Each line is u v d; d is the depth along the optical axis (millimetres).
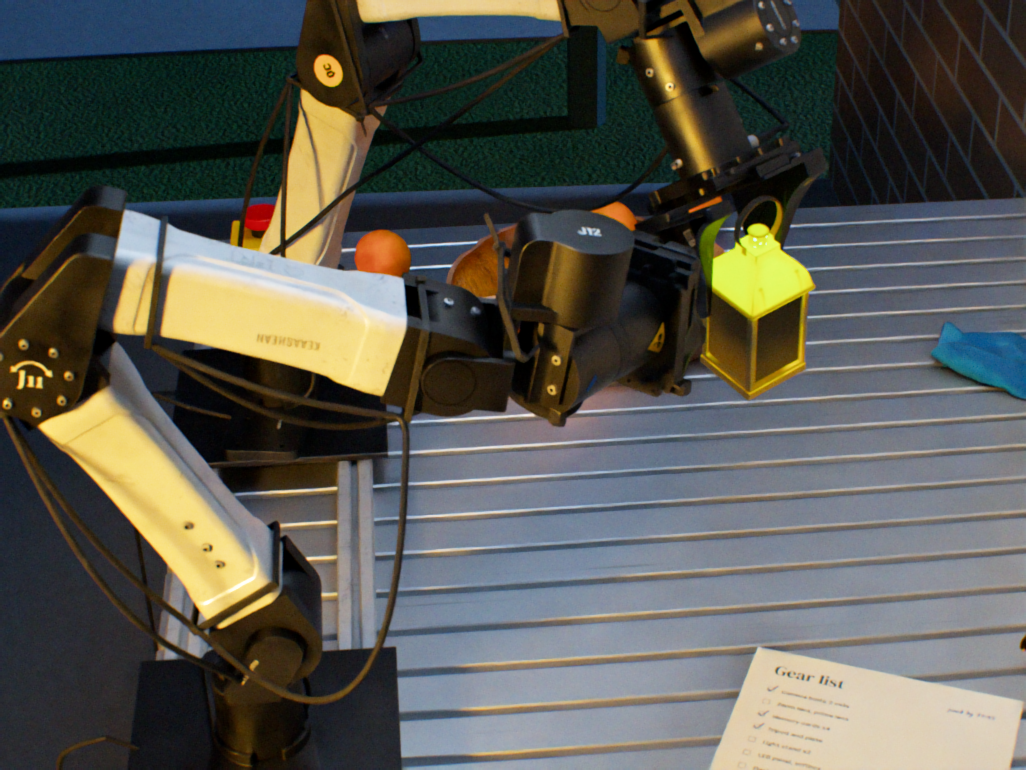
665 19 1324
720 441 1694
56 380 1092
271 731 1275
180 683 1374
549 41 1330
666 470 1662
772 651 1444
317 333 1114
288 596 1211
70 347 1081
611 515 1603
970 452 1678
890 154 3370
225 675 1212
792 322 1371
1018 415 1722
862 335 1847
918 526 1578
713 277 1353
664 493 1628
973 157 2810
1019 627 1466
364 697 1358
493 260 1967
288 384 1662
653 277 1207
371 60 1427
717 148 1313
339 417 1676
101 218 1105
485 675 1430
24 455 1108
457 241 2033
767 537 1571
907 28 3193
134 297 1082
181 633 1440
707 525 1587
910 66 3185
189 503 1174
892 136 3347
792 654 1441
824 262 1977
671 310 1205
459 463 1674
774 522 1588
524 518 1602
